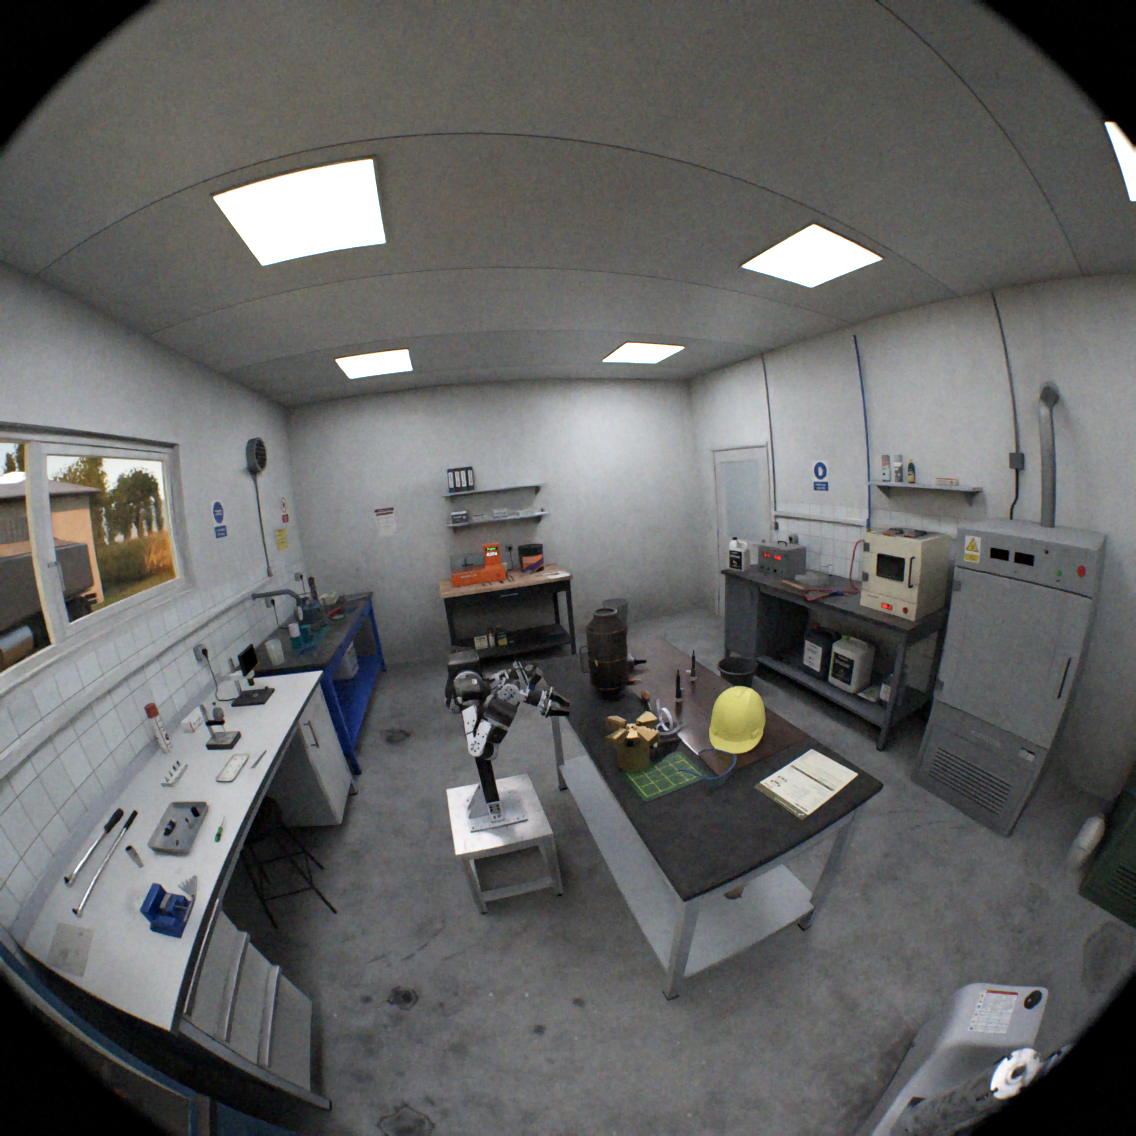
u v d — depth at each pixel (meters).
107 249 0.600
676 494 5.213
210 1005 0.375
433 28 0.384
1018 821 1.119
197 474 2.060
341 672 3.689
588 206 1.355
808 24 0.282
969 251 1.089
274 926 1.198
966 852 1.157
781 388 3.548
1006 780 1.179
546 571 4.506
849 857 1.476
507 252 1.702
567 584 4.268
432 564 4.535
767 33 0.365
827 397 3.044
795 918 1.109
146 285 0.956
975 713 1.425
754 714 1.356
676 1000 0.991
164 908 0.482
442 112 0.721
